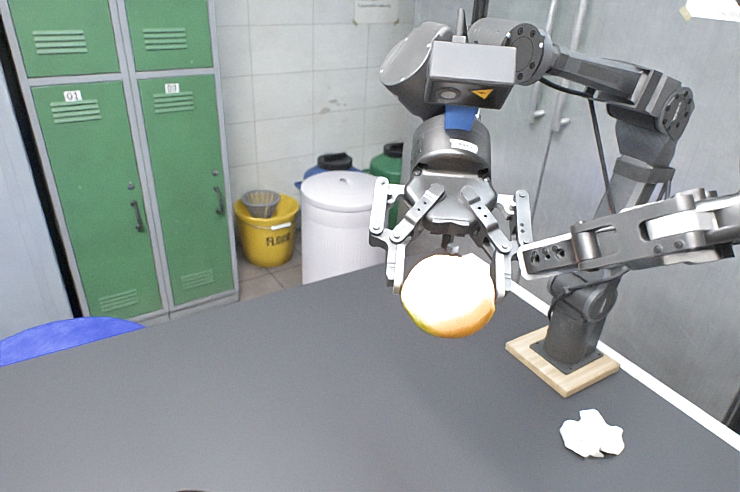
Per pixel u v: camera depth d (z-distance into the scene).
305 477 0.643
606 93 0.635
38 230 1.533
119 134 1.610
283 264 2.425
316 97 2.466
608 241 0.359
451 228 0.454
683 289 1.269
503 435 0.717
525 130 1.549
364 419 0.728
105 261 1.759
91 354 0.814
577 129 1.405
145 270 1.854
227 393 0.757
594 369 0.823
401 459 0.674
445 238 1.163
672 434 0.734
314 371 0.807
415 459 0.675
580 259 0.270
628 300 1.400
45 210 2.016
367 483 0.640
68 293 2.138
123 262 1.796
